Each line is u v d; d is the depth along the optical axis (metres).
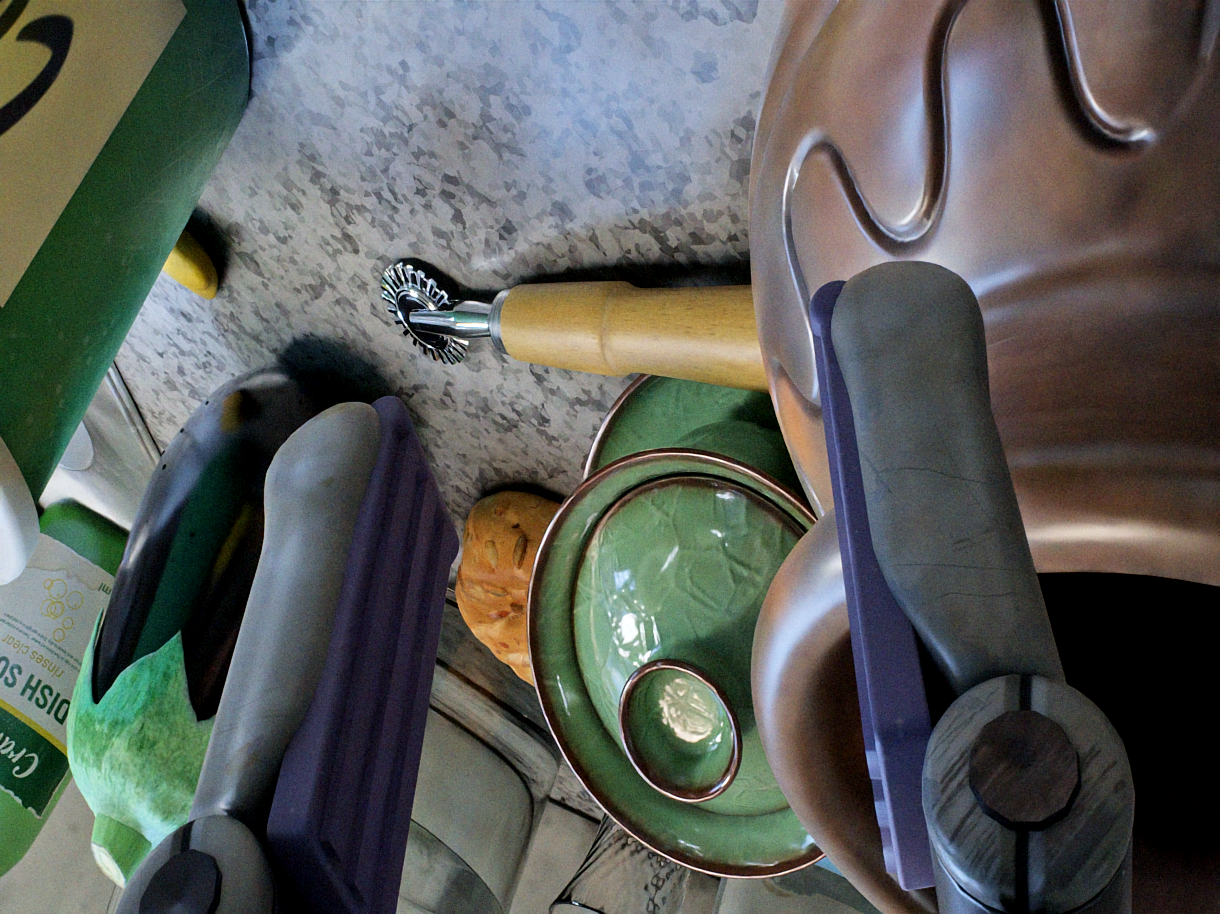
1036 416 0.116
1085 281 0.126
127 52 0.319
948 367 0.092
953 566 0.081
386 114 0.362
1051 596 0.229
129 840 0.405
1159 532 0.103
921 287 0.097
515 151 0.349
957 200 0.136
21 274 0.294
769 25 0.285
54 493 0.681
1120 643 0.224
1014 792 0.070
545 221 0.363
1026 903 0.068
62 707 0.632
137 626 0.411
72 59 0.306
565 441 0.435
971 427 0.089
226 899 0.084
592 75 0.318
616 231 0.353
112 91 0.315
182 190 0.350
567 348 0.359
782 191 0.164
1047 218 0.129
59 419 0.319
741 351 0.317
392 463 0.108
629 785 0.366
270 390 0.449
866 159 0.146
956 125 0.135
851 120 0.148
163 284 0.484
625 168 0.335
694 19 0.293
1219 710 0.211
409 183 0.379
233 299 0.469
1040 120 0.128
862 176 0.147
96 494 0.655
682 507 0.325
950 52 0.135
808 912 0.522
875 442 0.090
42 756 0.622
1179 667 0.220
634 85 0.314
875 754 0.079
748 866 0.353
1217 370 0.112
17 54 0.296
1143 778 0.183
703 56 0.299
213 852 0.086
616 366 0.352
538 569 0.344
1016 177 0.130
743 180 0.319
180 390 0.539
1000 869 0.069
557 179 0.349
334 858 0.089
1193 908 0.171
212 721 0.404
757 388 0.321
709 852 0.358
